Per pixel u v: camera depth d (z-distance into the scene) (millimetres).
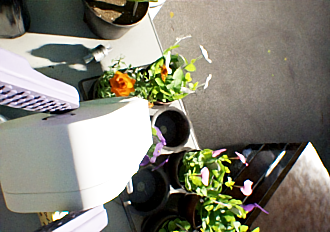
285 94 1843
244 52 1692
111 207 453
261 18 1838
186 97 1401
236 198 1267
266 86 1752
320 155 1944
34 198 96
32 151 92
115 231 450
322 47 2199
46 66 435
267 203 991
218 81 1537
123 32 457
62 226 78
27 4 435
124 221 461
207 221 401
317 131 1972
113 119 105
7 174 96
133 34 528
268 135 1686
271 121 1722
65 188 93
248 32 1743
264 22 1848
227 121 1524
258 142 1629
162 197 464
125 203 422
